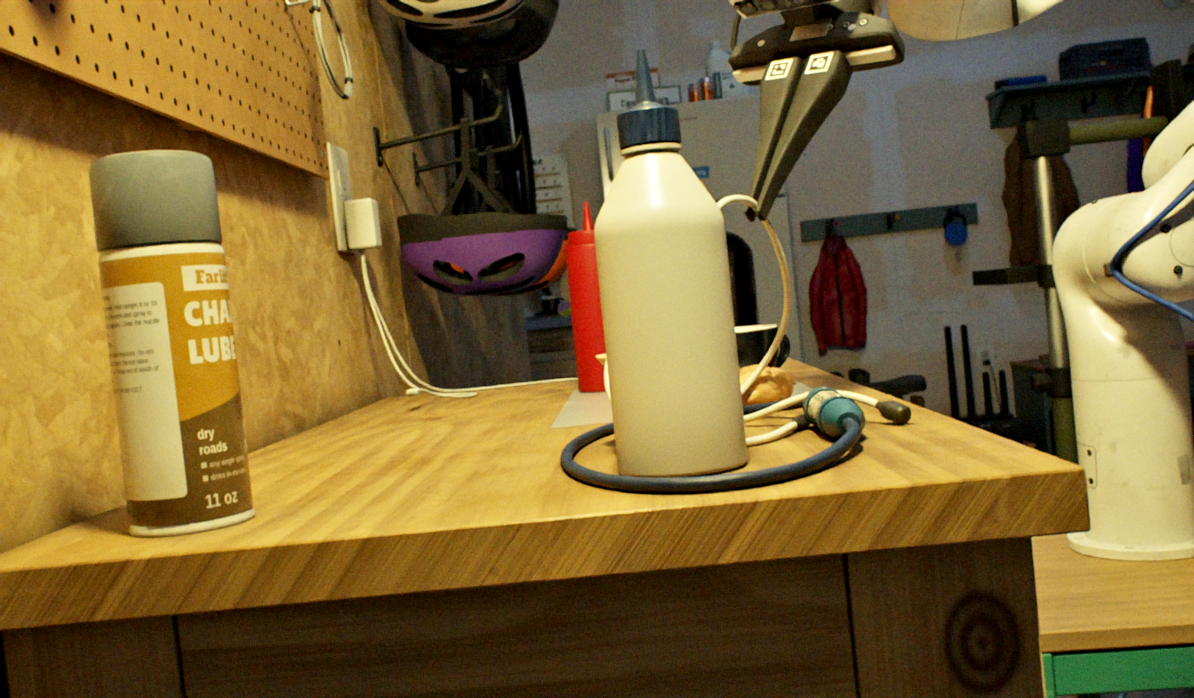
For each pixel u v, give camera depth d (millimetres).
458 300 2321
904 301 5485
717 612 550
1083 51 5173
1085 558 1001
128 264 585
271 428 1075
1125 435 985
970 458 576
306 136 1219
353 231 1409
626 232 603
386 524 560
